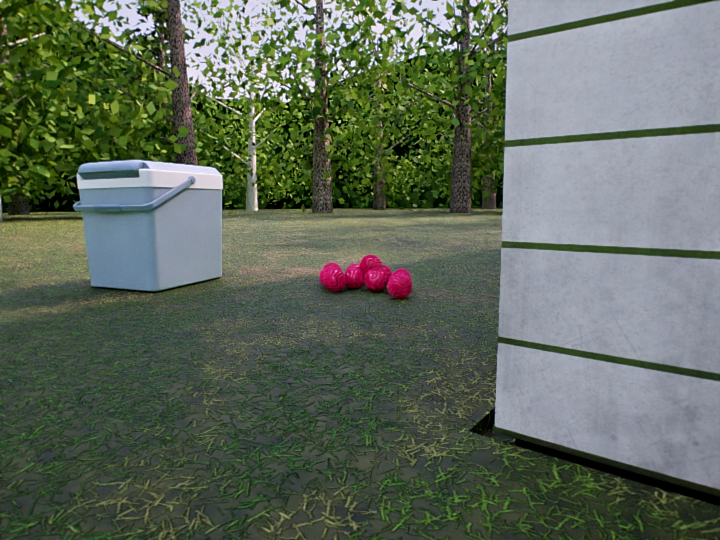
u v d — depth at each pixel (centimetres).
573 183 49.2
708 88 41.3
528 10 50.0
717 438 43.7
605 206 47.6
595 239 48.5
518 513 43.0
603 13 45.7
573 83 48.1
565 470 49.9
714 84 41.0
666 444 46.4
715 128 41.3
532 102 50.9
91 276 162.5
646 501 44.3
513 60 51.6
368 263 155.4
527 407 55.0
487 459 52.4
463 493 46.2
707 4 40.6
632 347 47.5
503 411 56.9
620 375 48.4
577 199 49.2
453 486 47.4
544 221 51.5
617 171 46.6
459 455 53.3
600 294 48.8
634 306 46.9
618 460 49.4
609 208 47.4
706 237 42.6
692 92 42.1
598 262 48.6
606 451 50.0
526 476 48.9
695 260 43.4
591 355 50.0
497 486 47.3
